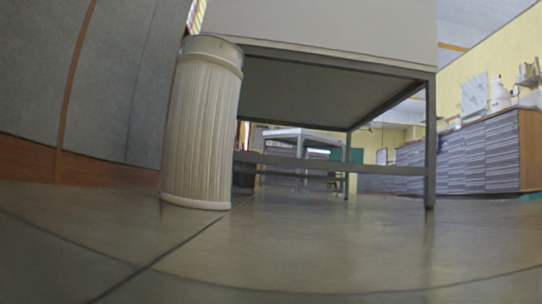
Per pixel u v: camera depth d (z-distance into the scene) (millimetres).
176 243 296
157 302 131
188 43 806
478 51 4851
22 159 262
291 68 1889
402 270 321
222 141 802
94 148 539
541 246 392
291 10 1683
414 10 1925
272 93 2398
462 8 6328
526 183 2808
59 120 386
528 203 1784
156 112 1000
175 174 692
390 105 2405
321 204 1823
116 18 599
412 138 17322
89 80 505
